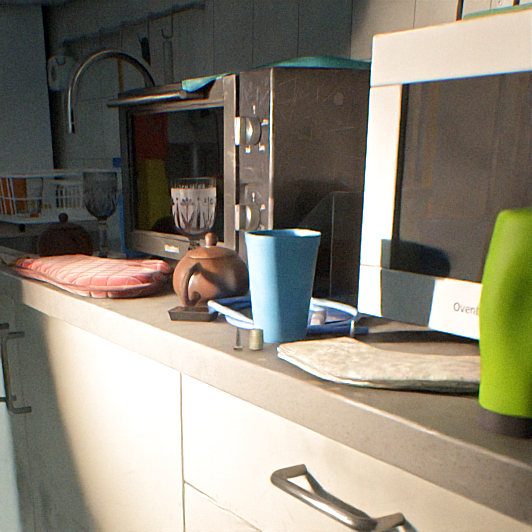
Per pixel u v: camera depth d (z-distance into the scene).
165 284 1.115
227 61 1.728
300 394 0.696
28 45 2.446
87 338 1.169
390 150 0.805
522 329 0.525
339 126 1.051
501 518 0.571
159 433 1.024
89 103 2.348
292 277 0.791
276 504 0.820
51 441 1.402
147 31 1.989
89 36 2.179
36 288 1.224
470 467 0.545
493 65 0.686
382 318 0.934
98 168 2.381
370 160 0.832
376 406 0.623
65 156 2.573
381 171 0.821
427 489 0.629
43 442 1.442
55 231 1.372
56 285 1.181
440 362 0.681
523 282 0.515
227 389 0.799
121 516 1.190
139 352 0.956
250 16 1.632
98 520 1.277
